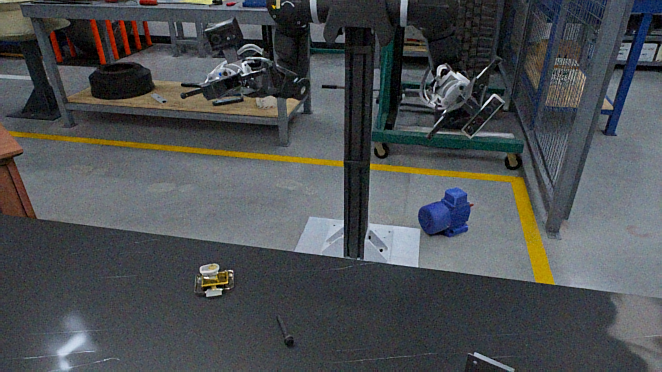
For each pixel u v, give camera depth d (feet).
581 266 6.600
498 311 2.589
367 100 3.519
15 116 11.994
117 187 8.746
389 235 4.626
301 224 7.601
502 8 13.947
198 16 9.150
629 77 9.959
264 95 3.548
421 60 16.562
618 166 9.267
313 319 2.552
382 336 2.442
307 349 2.372
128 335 2.467
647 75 14.661
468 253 6.887
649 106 12.225
